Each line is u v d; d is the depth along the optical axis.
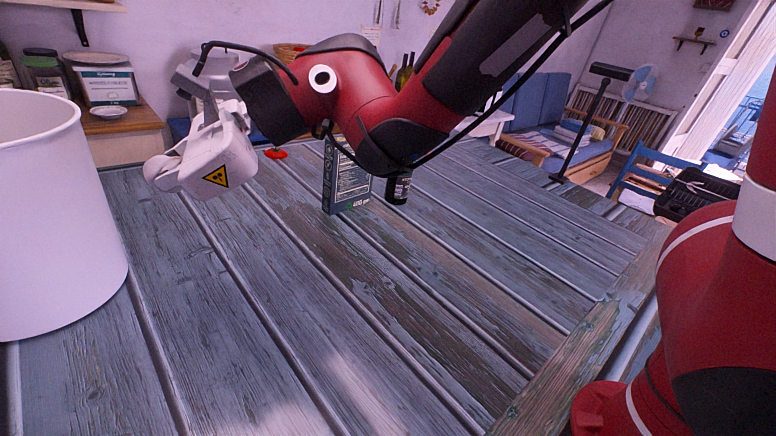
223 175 0.372
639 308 0.730
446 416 0.471
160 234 0.688
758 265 0.156
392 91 0.390
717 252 0.252
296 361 0.504
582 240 0.927
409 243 0.793
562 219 1.011
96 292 0.509
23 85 1.205
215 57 1.312
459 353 0.560
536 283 0.743
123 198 0.767
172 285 0.586
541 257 0.829
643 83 3.584
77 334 0.487
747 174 0.167
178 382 0.453
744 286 0.165
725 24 3.324
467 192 1.063
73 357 0.459
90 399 0.420
